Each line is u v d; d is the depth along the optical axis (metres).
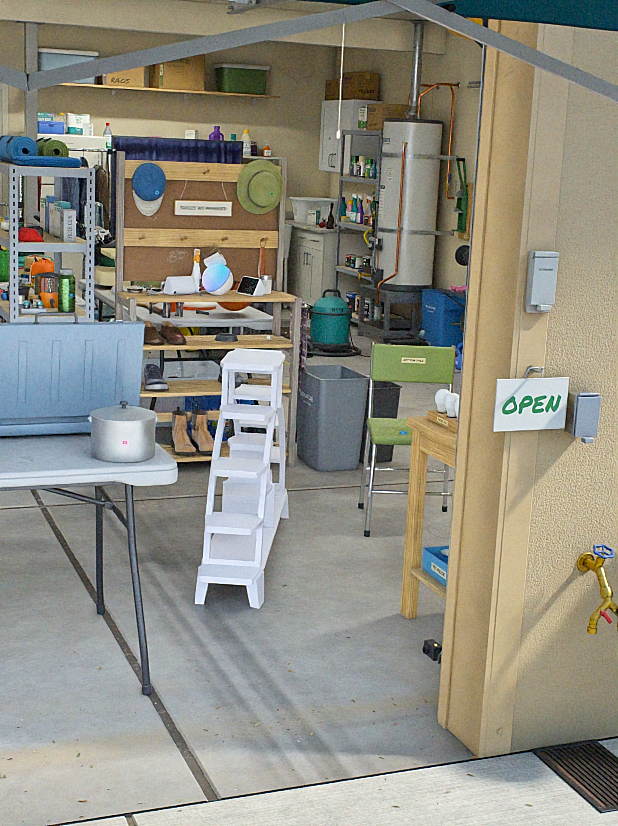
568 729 3.575
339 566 5.005
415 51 10.441
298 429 6.670
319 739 3.541
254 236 6.473
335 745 3.510
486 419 3.362
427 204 10.545
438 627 4.414
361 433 6.467
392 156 10.475
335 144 12.191
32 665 3.943
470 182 10.334
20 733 3.494
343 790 3.267
